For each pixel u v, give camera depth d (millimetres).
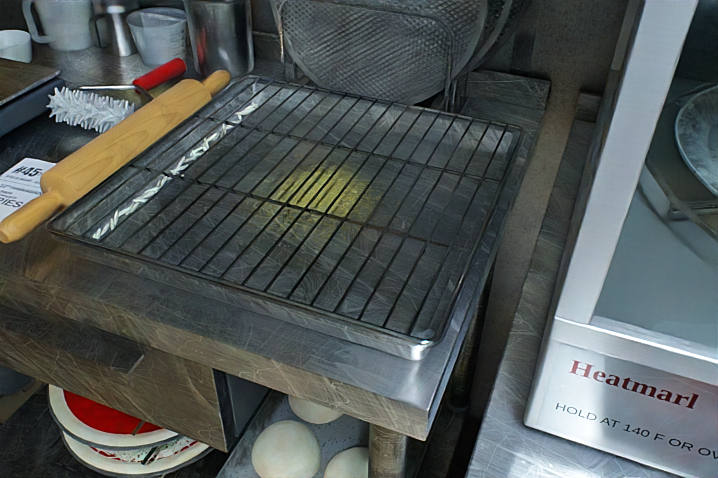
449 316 540
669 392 421
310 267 585
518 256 1130
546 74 929
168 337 594
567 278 381
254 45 1055
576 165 831
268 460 1148
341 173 782
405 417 528
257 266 584
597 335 397
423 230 694
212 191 746
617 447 468
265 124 877
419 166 737
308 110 900
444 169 721
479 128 816
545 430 488
